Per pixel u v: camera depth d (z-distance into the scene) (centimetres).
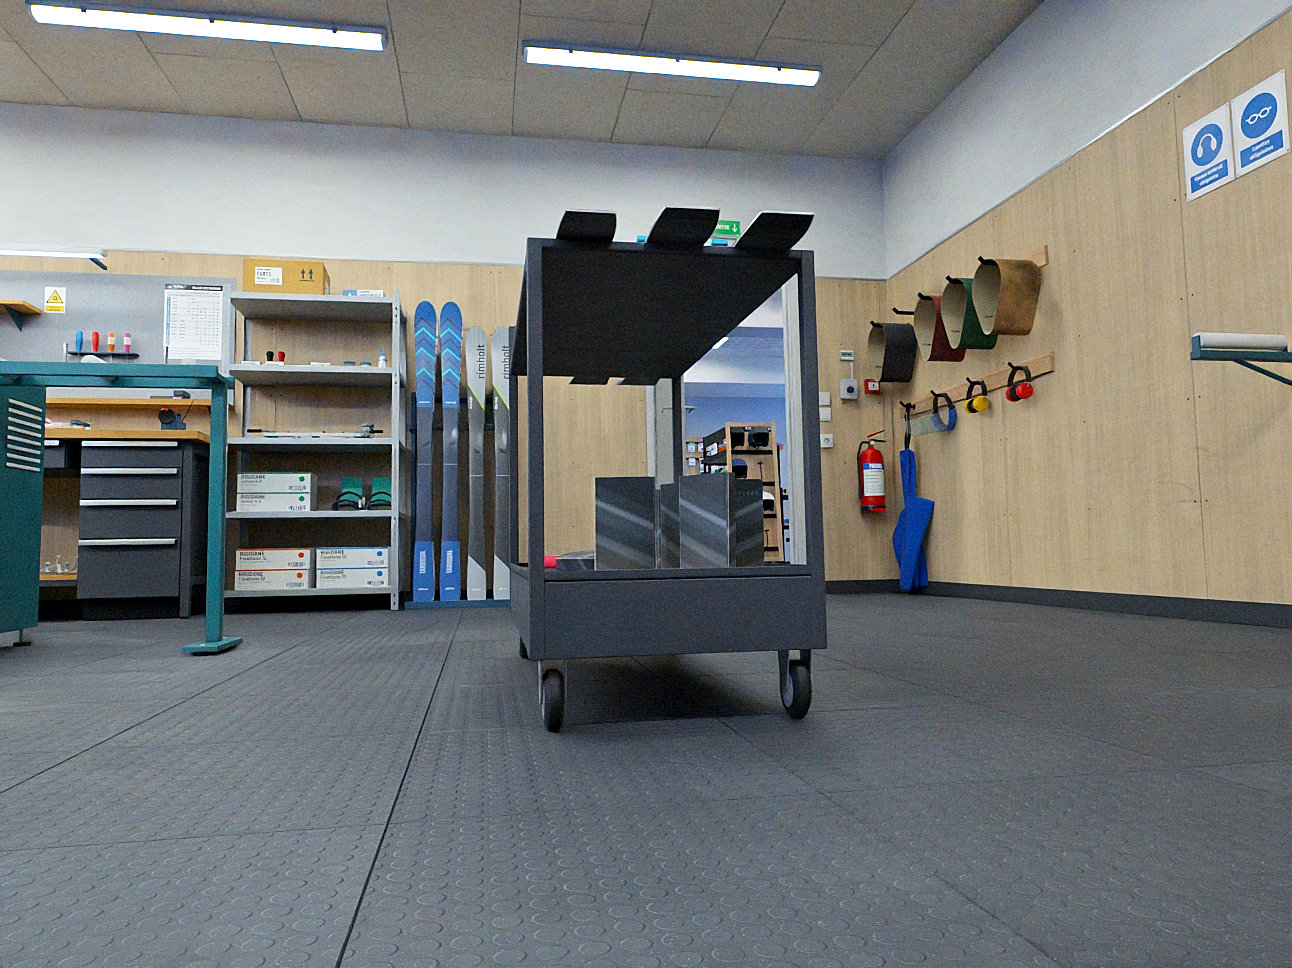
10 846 91.8
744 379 1257.5
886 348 527.2
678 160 557.2
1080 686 181.5
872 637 284.9
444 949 66.3
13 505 294.3
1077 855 83.8
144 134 500.9
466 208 530.5
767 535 753.7
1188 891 74.8
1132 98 358.1
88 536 420.4
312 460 502.7
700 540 156.8
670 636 145.8
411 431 503.2
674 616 146.2
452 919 71.7
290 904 75.3
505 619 387.0
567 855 86.2
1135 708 156.7
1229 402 311.9
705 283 168.6
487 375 524.5
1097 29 378.4
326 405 506.5
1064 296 400.2
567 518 526.0
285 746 137.6
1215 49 317.5
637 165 552.1
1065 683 185.7
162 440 431.7
